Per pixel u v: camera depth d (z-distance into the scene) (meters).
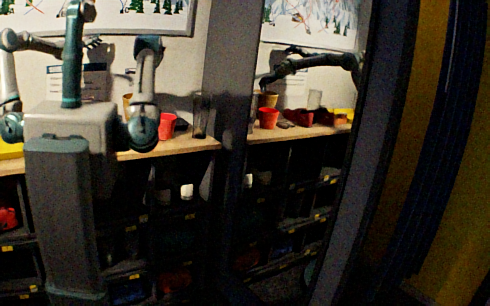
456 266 1.800
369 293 1.678
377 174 1.038
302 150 1.282
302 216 1.315
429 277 1.971
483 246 1.640
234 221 1.706
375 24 0.964
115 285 1.623
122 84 1.614
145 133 0.931
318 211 1.245
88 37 1.337
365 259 2.414
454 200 1.823
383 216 2.283
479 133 1.652
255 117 1.486
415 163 2.047
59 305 0.874
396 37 0.924
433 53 1.839
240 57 1.553
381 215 2.297
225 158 1.739
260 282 1.583
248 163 1.561
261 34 1.393
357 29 1.016
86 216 0.812
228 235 1.798
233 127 1.655
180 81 1.795
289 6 1.243
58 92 1.428
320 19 1.133
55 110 0.841
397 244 1.566
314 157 1.237
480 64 1.496
